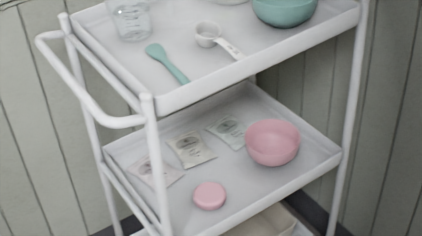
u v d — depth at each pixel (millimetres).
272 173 1067
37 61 1085
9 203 1239
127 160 1180
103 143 1280
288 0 919
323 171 1032
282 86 1318
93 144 1150
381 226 1139
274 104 1213
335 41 1064
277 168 1076
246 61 767
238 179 1072
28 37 1049
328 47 1092
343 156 1047
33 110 1140
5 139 1144
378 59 964
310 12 836
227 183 1069
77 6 1064
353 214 1229
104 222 1425
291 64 1244
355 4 845
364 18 850
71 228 1379
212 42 854
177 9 999
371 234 1186
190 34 914
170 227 881
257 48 842
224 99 1284
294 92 1278
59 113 1175
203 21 872
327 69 1124
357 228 1233
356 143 1126
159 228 982
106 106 1227
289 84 1285
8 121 1130
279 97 1351
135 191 1051
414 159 966
